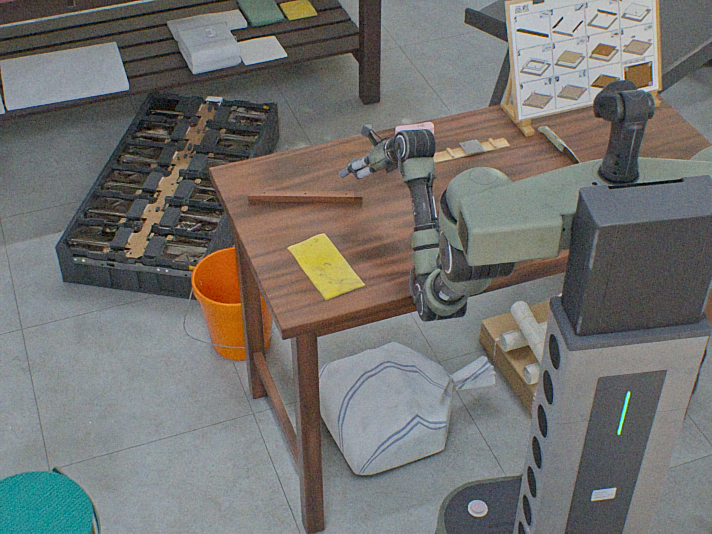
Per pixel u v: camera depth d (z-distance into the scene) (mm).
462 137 2833
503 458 3073
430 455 3085
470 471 3041
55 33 4462
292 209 2617
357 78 4582
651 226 1662
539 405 2021
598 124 2870
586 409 1912
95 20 4539
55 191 4024
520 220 1746
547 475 2028
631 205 1678
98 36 4447
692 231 1681
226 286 3415
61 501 2573
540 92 2823
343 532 2895
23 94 4082
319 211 2610
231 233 3746
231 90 4524
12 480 2620
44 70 4208
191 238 3601
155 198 3741
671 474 3024
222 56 4195
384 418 2955
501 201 1784
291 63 4286
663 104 2937
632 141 1755
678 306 1791
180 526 2916
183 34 4254
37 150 4221
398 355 3105
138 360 3376
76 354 3398
